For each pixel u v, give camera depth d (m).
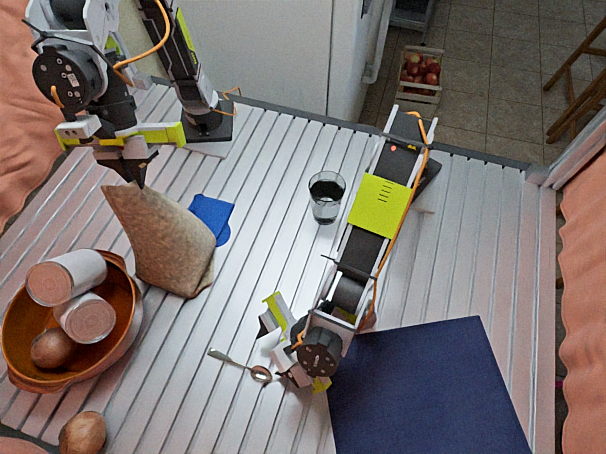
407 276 0.807
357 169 0.936
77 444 0.586
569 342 0.699
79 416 0.614
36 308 0.730
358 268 0.525
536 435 0.649
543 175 0.878
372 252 0.516
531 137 2.166
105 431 0.625
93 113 0.484
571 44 2.579
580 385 0.640
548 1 2.832
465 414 0.664
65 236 0.846
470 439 0.645
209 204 0.872
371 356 0.713
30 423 0.662
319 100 1.372
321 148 0.969
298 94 1.375
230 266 0.808
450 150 0.967
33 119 0.863
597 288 0.665
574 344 0.678
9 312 0.678
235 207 0.882
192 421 0.662
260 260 0.814
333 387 0.687
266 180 0.920
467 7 2.800
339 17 1.079
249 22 1.174
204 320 0.750
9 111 0.808
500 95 2.338
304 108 1.428
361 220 0.510
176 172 0.934
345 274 0.541
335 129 1.001
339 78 1.263
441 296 0.772
